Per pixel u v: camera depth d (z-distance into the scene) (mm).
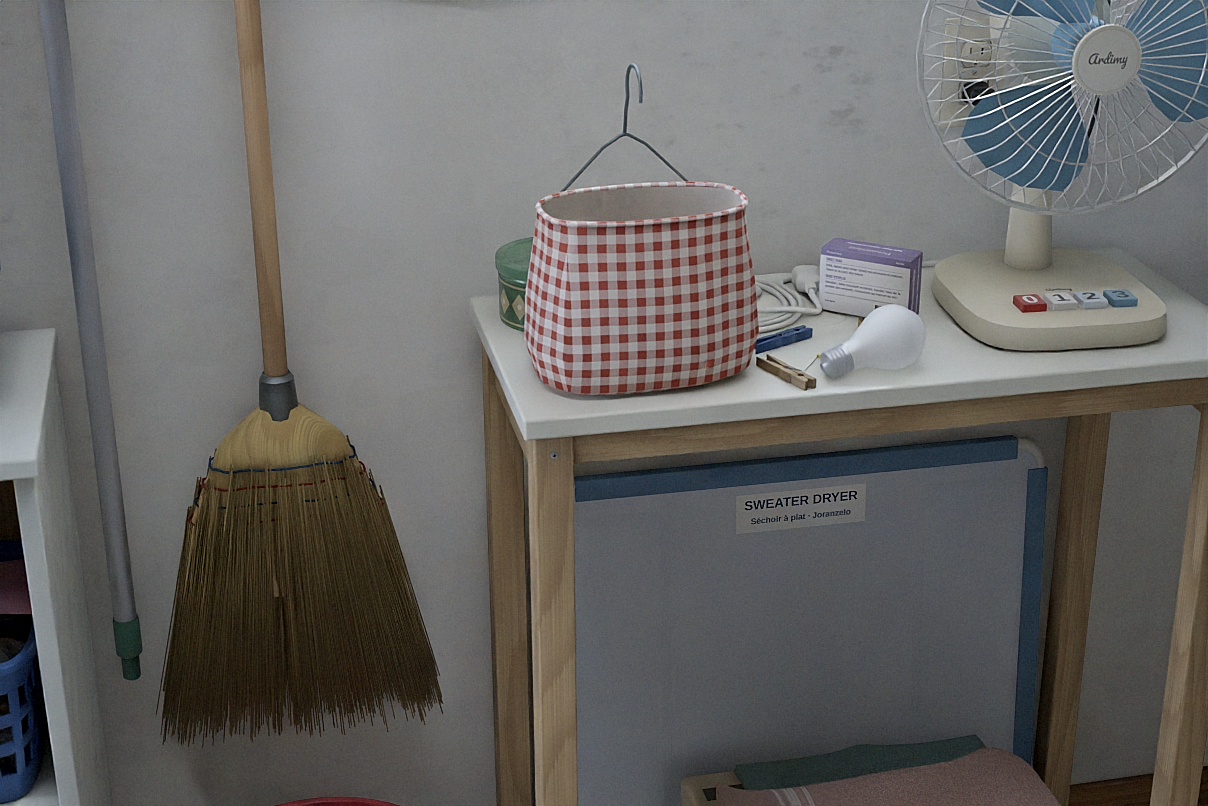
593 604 2040
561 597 1688
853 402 1665
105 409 1809
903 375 1693
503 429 1911
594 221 1693
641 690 2085
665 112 1881
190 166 1798
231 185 1813
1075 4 1637
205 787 2063
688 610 2112
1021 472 2105
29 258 1798
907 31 1904
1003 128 1712
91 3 1720
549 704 1728
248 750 2057
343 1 1769
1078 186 2014
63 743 1652
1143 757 2340
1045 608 2219
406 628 1954
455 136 1843
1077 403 1737
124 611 1894
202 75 1767
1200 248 2076
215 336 1868
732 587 2070
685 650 2081
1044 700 2222
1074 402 1736
